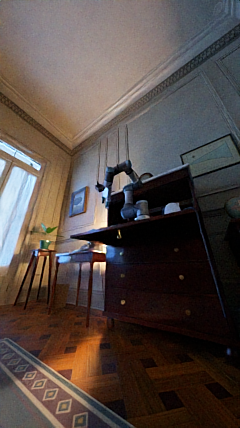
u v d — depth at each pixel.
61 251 2.616
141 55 2.325
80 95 2.853
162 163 1.946
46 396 0.540
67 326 1.215
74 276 2.178
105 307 1.200
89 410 0.485
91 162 3.152
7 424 0.443
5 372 0.668
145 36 2.135
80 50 2.266
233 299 1.077
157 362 0.740
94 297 1.818
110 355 0.803
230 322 0.739
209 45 2.105
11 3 1.860
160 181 1.286
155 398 0.535
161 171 1.909
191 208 0.610
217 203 1.371
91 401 0.518
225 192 1.363
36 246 2.552
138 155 2.299
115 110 3.060
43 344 0.927
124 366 0.712
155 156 2.069
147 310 0.995
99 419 0.456
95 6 1.887
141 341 0.954
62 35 2.119
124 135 2.745
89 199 2.692
